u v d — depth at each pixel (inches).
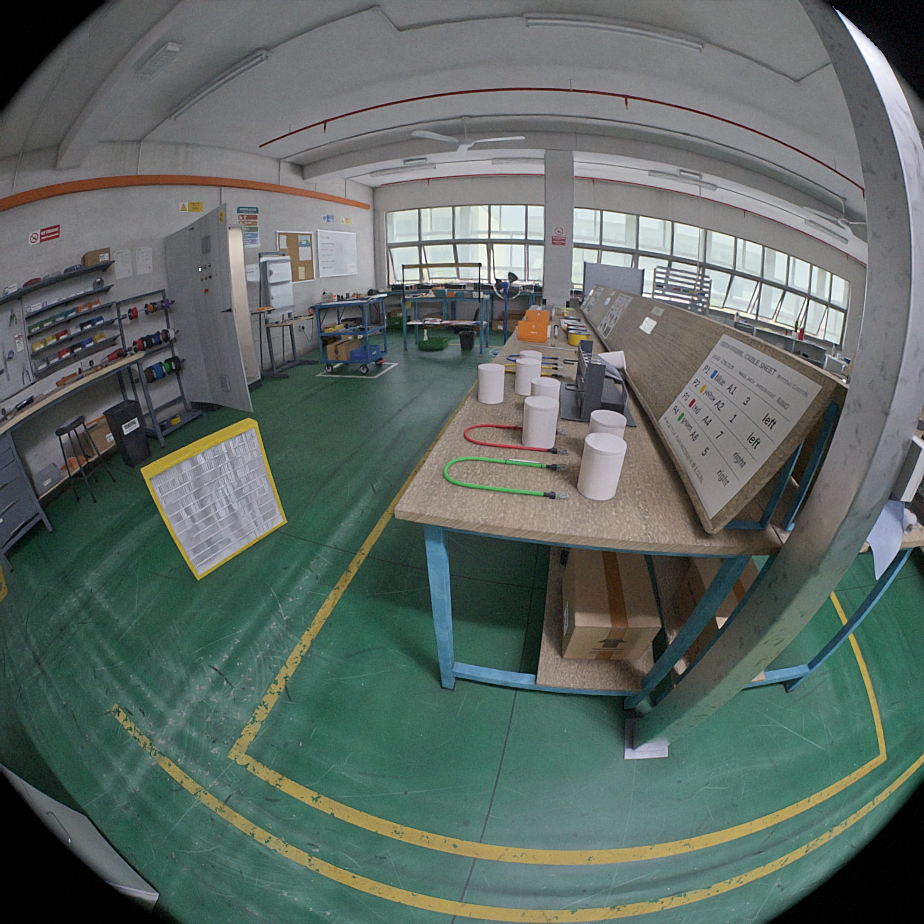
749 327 206.84
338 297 209.32
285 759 26.81
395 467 88.32
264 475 61.24
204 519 52.58
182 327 110.68
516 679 34.47
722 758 23.29
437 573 27.50
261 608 47.87
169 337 102.81
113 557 49.98
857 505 10.24
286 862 13.73
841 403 13.93
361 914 9.22
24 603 27.16
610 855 15.98
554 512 23.24
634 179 186.39
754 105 50.60
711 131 84.35
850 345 188.24
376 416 117.14
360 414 118.87
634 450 30.81
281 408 125.77
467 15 43.19
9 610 22.31
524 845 19.14
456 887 14.23
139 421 84.93
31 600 29.20
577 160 168.87
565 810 22.73
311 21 36.20
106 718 20.30
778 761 18.77
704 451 24.19
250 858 12.44
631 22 34.83
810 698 24.75
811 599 13.32
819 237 153.40
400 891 13.22
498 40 55.71
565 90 78.18
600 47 51.63
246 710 31.64
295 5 27.27
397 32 49.23
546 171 140.59
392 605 51.26
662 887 9.33
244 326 139.88
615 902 9.40
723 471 20.89
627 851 15.89
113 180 56.07
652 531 20.96
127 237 75.91
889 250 5.86
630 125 104.45
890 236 5.41
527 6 37.49
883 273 6.86
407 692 38.05
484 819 22.58
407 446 98.23
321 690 36.89
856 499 10.22
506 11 40.63
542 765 28.54
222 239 84.55
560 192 144.43
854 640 28.89
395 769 28.16
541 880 14.50
